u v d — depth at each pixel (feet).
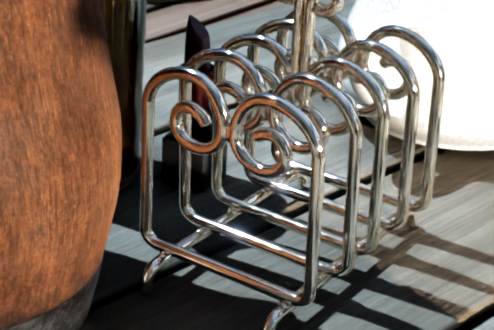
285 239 1.677
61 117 1.252
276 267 1.607
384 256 1.648
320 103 2.129
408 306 1.536
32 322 1.330
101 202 1.338
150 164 1.500
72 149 1.268
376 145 1.471
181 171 1.584
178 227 1.694
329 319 1.499
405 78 1.506
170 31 3.399
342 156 1.933
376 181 1.492
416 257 1.650
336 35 2.459
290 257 1.524
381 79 1.537
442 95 1.578
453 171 1.902
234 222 1.715
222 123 1.400
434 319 1.512
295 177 1.776
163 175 1.818
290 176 1.766
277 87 1.442
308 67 1.497
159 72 1.435
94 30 1.298
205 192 1.796
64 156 1.259
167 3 3.635
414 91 1.508
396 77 1.874
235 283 1.566
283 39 1.694
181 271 1.588
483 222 1.752
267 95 1.349
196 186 1.794
